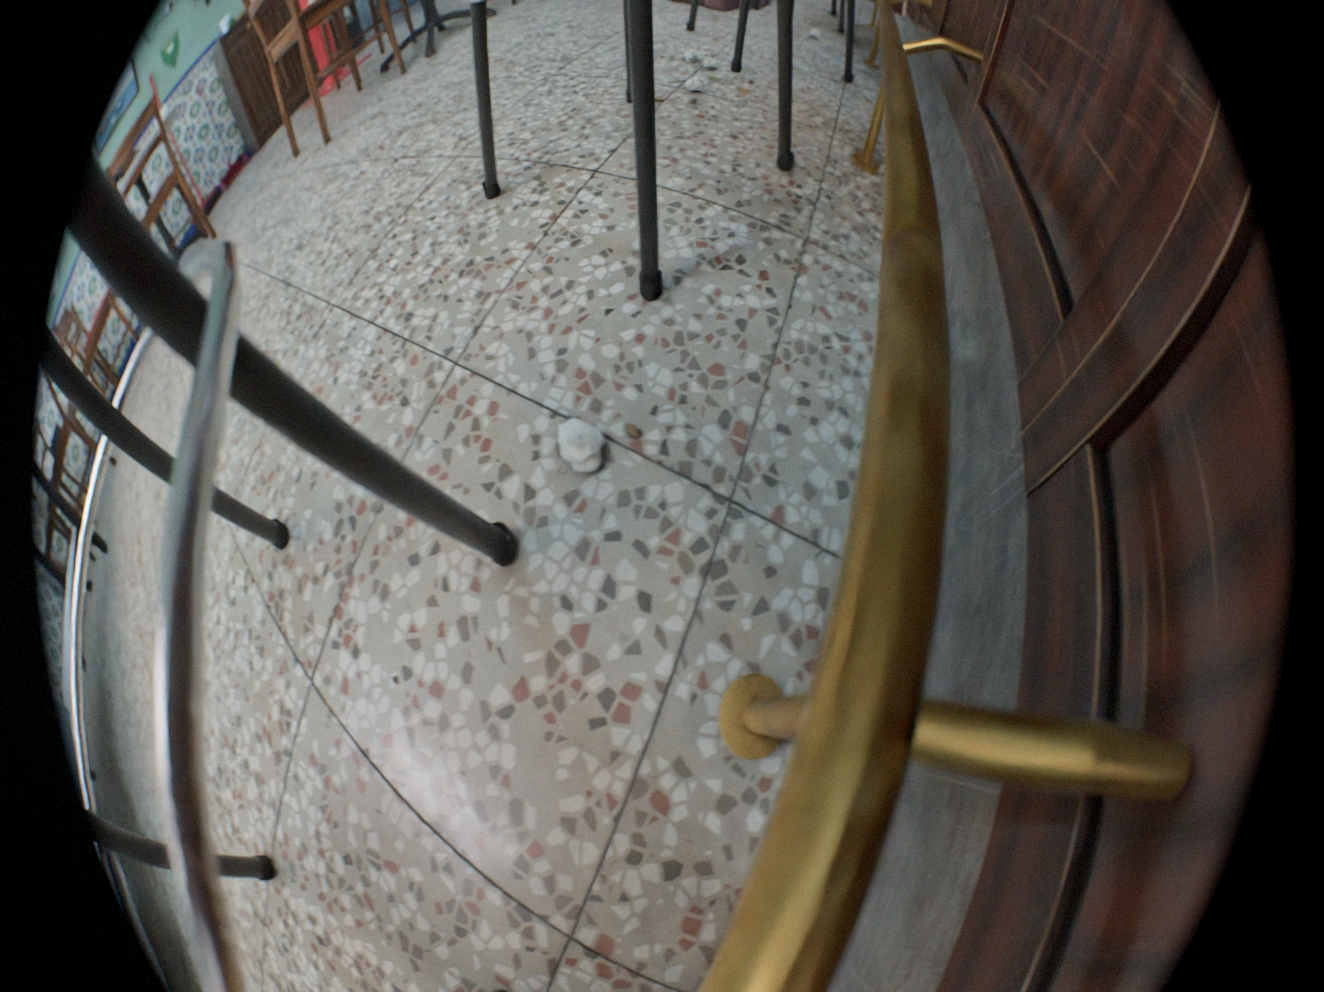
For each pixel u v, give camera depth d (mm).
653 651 310
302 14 420
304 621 306
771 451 370
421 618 315
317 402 133
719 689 300
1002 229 285
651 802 270
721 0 921
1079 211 156
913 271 167
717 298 436
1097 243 137
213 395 56
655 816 267
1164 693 55
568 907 238
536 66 755
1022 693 159
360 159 670
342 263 505
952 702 97
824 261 464
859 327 426
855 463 366
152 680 225
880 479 134
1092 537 131
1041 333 210
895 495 127
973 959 97
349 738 271
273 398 105
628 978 216
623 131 583
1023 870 100
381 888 224
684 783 275
